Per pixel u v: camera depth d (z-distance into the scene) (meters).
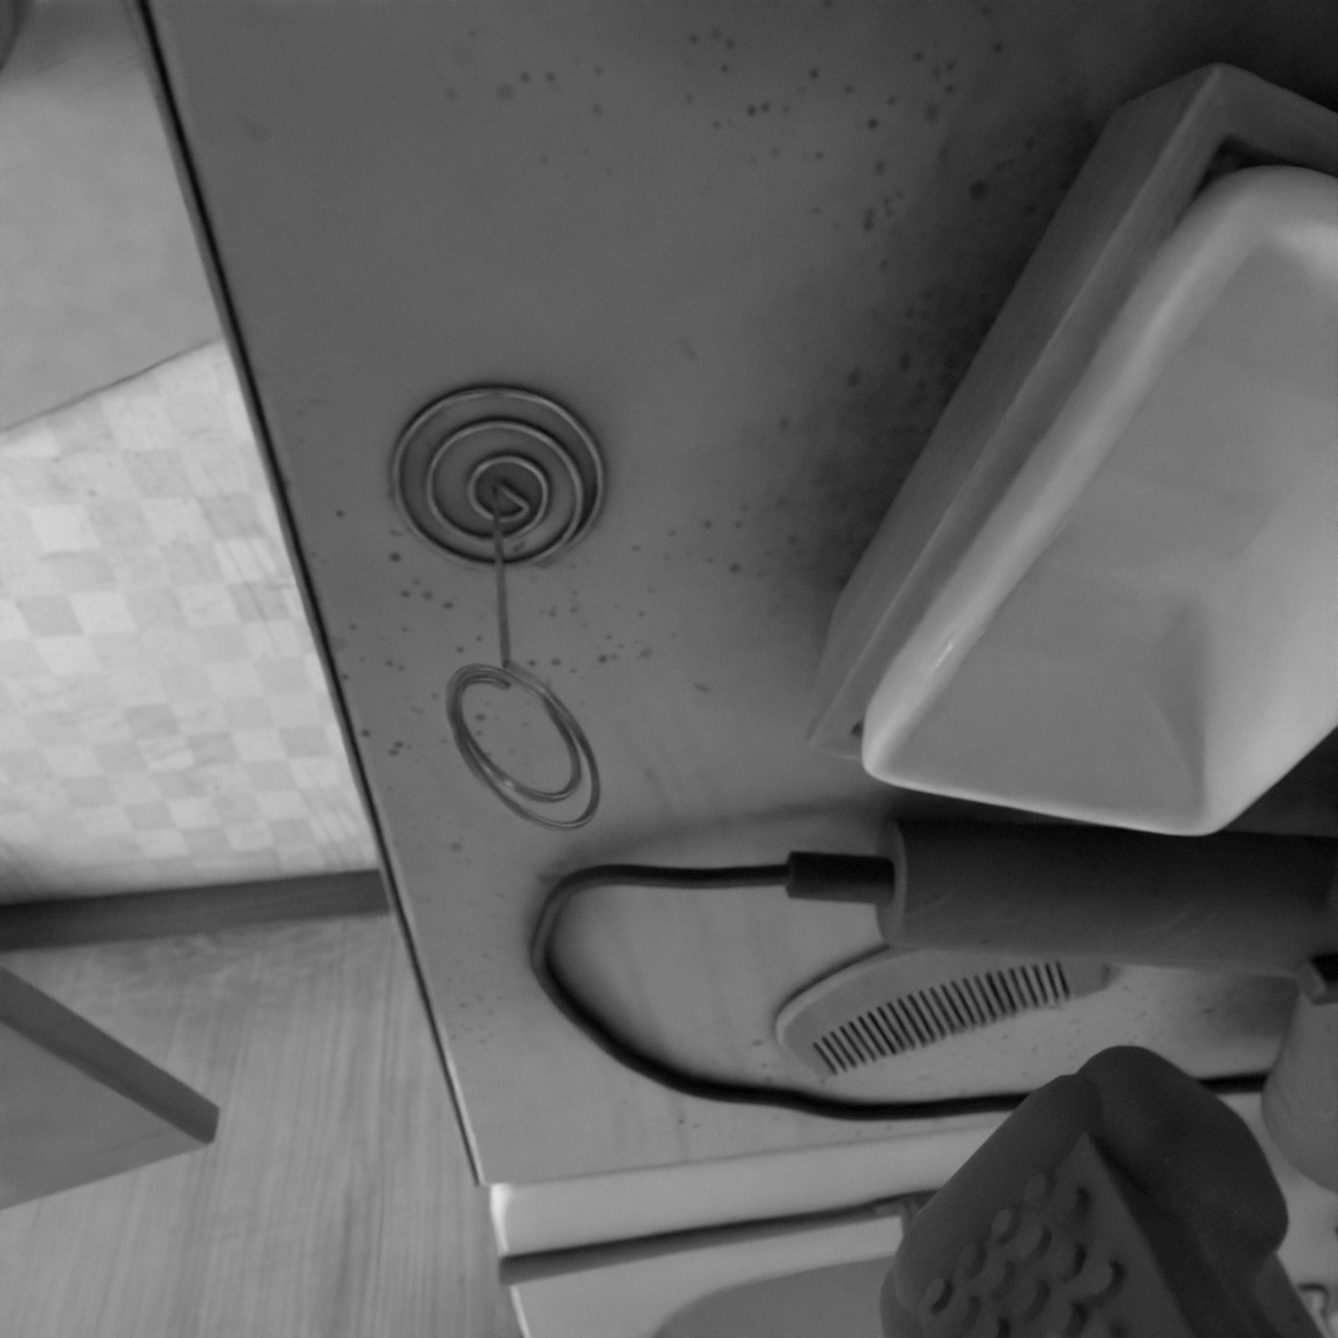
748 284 0.182
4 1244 1.108
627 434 0.198
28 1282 1.082
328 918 1.404
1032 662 0.217
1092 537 0.200
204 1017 1.300
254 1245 1.108
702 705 0.247
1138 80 0.168
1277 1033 0.396
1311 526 0.198
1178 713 0.222
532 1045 0.338
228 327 0.177
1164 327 0.143
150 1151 0.286
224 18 0.148
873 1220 0.451
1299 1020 0.334
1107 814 0.213
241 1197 1.143
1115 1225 0.078
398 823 0.261
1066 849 0.262
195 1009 1.308
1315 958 0.261
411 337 0.181
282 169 0.162
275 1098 1.225
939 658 0.179
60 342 0.926
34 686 1.184
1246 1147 0.086
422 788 0.254
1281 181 0.132
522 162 0.165
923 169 0.173
